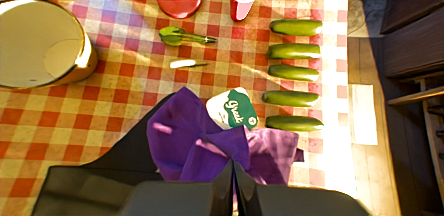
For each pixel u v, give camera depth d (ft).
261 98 0.806
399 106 3.368
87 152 0.747
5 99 0.784
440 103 3.053
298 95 0.723
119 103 0.789
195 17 0.881
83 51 0.647
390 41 3.463
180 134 0.740
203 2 0.898
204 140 0.692
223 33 0.868
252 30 0.874
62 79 0.646
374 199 3.058
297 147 0.766
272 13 0.893
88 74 0.778
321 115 0.796
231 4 0.774
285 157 0.734
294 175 0.744
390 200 3.063
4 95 0.787
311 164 0.754
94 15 0.869
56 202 0.699
